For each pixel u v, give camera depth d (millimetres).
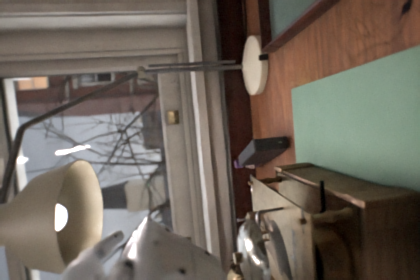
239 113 705
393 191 229
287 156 499
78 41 758
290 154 484
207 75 710
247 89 661
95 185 381
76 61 781
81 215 373
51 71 773
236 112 703
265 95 587
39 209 251
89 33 762
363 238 221
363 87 276
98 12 663
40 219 248
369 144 276
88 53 766
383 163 259
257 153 490
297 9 393
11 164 359
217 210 730
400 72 230
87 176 368
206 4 703
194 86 704
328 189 269
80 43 759
